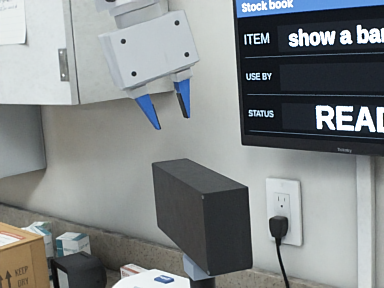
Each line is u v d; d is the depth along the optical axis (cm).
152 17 68.7
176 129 123.0
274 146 97.8
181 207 74.0
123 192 138.4
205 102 116.3
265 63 96.1
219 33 111.0
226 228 66.4
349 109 87.2
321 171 101.1
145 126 129.3
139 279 101.6
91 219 149.1
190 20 115.3
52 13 103.1
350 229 99.1
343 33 85.7
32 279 119.9
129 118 132.5
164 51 69.9
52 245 139.1
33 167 156.0
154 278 100.9
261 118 98.6
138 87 70.9
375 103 84.3
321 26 88.0
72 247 134.9
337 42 86.6
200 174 75.6
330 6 86.4
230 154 114.3
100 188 144.3
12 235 122.4
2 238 120.7
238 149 112.7
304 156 102.9
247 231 67.3
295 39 91.4
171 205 78.5
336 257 101.9
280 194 106.4
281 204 106.6
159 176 82.8
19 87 114.6
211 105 115.4
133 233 138.6
